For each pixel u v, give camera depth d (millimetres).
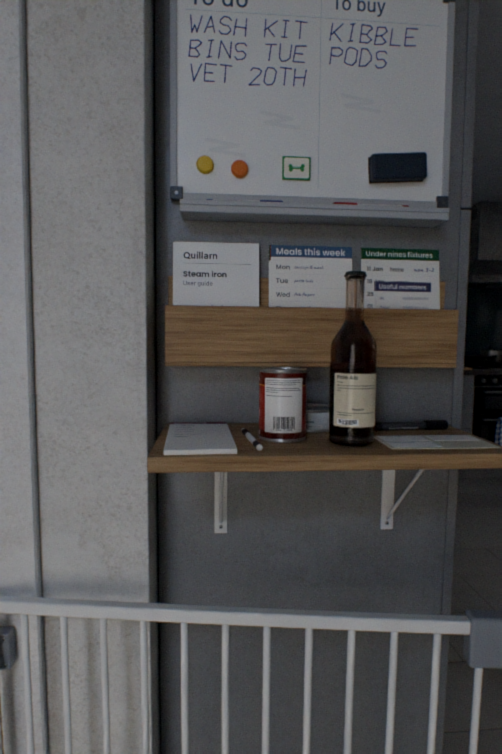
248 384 888
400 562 944
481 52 1949
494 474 4004
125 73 729
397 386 911
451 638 1859
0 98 700
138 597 806
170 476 892
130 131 737
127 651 813
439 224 889
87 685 813
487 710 1494
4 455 748
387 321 835
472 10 860
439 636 677
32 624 776
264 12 821
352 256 882
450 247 895
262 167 844
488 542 2745
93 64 724
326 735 966
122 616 699
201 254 845
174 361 813
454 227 892
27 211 728
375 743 977
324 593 938
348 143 852
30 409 748
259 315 816
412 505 935
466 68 870
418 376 913
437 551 948
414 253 889
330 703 960
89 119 731
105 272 753
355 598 944
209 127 831
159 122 834
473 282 3936
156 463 635
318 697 957
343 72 840
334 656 952
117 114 733
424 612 958
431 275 890
